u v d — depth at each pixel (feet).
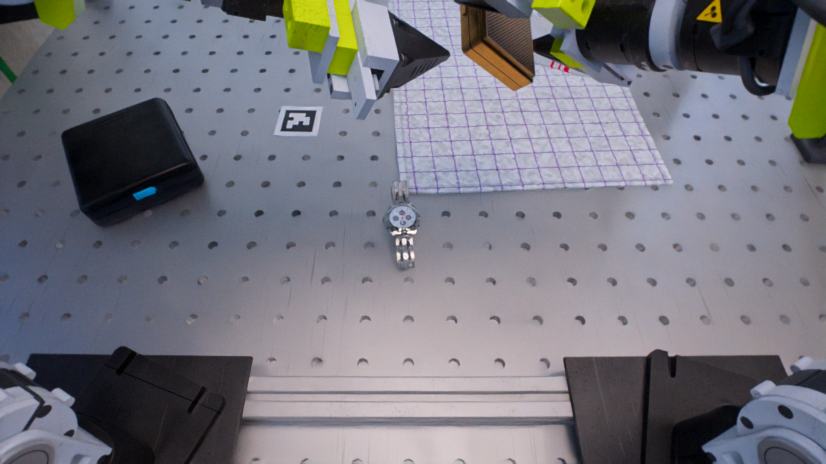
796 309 1.693
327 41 0.793
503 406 1.360
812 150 2.113
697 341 1.619
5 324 1.615
